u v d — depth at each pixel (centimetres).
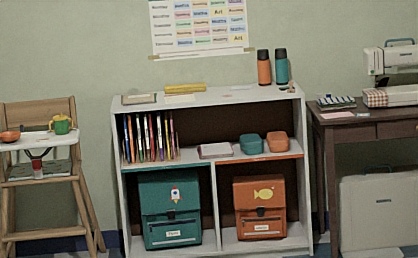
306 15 481.5
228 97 456.2
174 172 481.2
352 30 484.5
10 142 438.3
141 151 461.1
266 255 474.2
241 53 484.2
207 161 459.3
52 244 502.2
